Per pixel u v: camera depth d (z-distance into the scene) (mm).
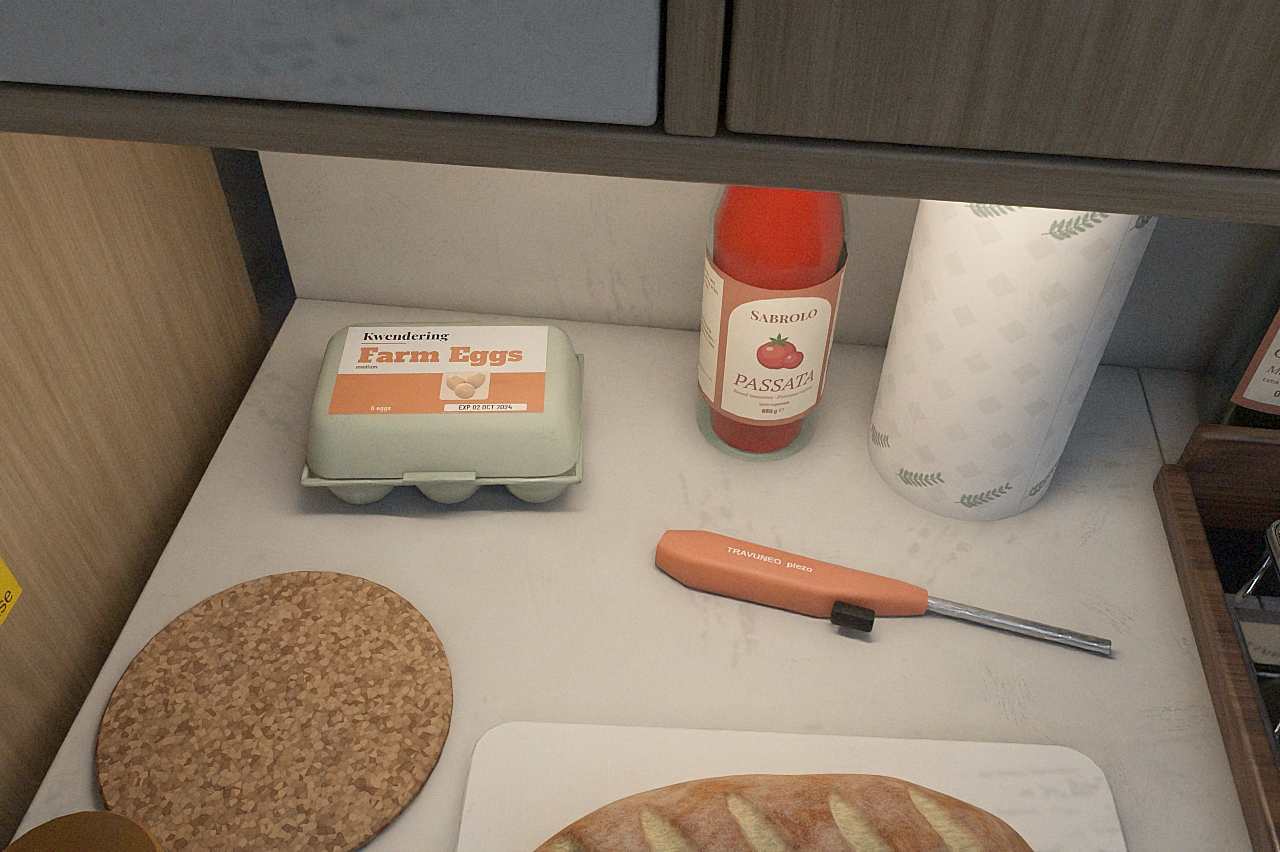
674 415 703
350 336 645
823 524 642
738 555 601
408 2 311
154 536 692
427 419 600
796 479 666
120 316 631
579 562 620
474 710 555
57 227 566
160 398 684
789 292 578
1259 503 666
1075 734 549
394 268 754
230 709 545
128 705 546
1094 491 662
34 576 573
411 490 656
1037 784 518
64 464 590
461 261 743
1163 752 543
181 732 536
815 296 586
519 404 607
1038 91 308
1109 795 514
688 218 698
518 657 577
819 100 318
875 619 596
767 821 424
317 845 498
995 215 509
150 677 557
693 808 435
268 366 730
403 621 582
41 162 548
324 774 522
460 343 642
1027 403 577
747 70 314
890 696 563
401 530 635
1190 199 327
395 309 773
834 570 597
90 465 615
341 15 316
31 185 542
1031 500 646
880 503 653
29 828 510
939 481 630
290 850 496
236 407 792
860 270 711
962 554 627
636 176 343
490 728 536
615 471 669
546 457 611
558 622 592
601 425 696
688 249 715
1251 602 658
